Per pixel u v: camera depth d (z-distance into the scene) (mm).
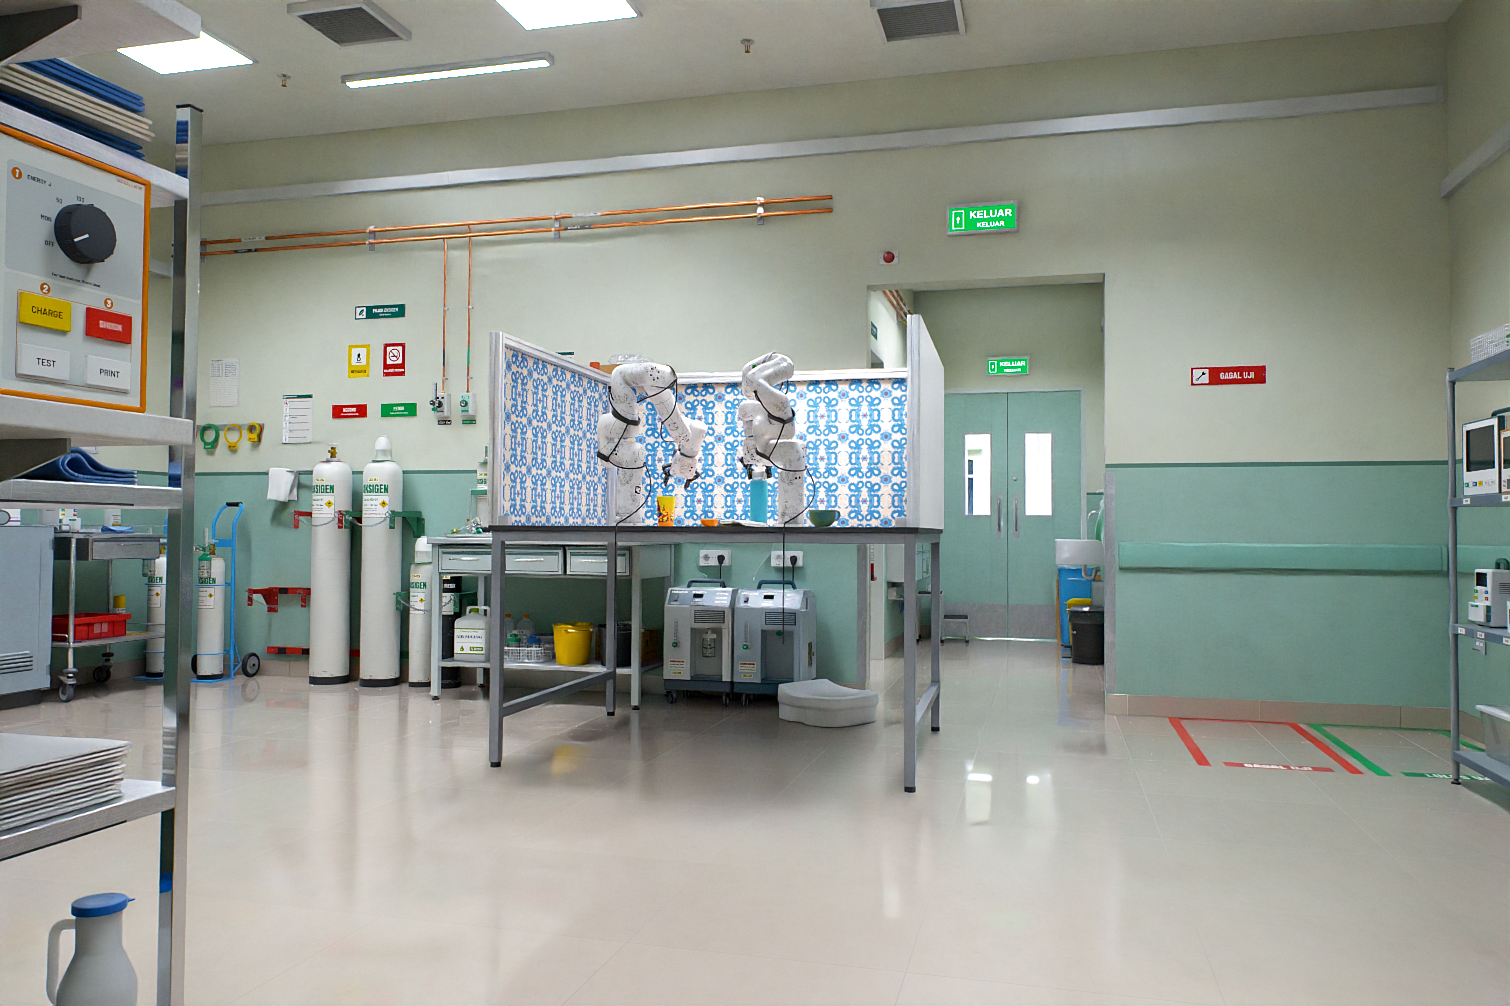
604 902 2668
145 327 977
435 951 2350
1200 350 5470
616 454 4134
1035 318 9474
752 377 3867
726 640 5673
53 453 918
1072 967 2285
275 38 5490
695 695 6075
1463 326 5027
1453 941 2445
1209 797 3779
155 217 6905
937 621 5026
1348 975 2252
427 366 6572
